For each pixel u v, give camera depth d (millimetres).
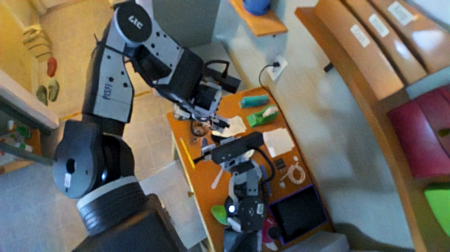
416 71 208
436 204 213
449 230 205
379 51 242
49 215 1335
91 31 1865
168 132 1538
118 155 252
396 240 384
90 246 173
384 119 268
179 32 1056
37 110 1258
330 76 501
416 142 221
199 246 1296
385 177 406
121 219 203
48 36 1856
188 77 315
